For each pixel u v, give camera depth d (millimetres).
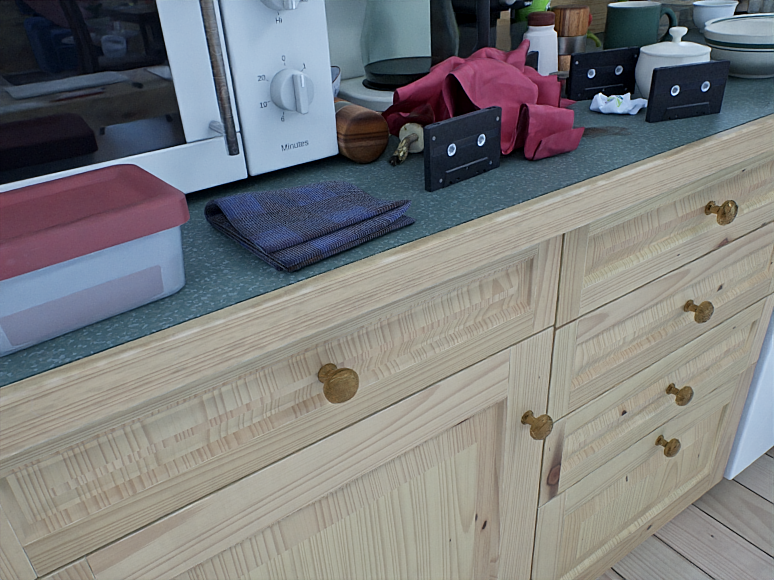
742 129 736
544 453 848
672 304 896
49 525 474
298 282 478
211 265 513
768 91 877
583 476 941
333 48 893
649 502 1134
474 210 577
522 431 794
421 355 634
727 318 1010
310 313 479
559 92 727
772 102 828
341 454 622
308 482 611
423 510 741
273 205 565
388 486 689
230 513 569
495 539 871
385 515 703
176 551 551
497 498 831
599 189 622
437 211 581
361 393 604
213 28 531
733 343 1069
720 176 823
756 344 1123
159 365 425
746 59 915
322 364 565
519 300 699
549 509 920
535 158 676
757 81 930
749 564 1262
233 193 655
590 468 944
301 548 645
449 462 733
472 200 598
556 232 610
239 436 545
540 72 930
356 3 886
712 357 1042
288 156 666
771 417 1294
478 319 671
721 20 1197
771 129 768
